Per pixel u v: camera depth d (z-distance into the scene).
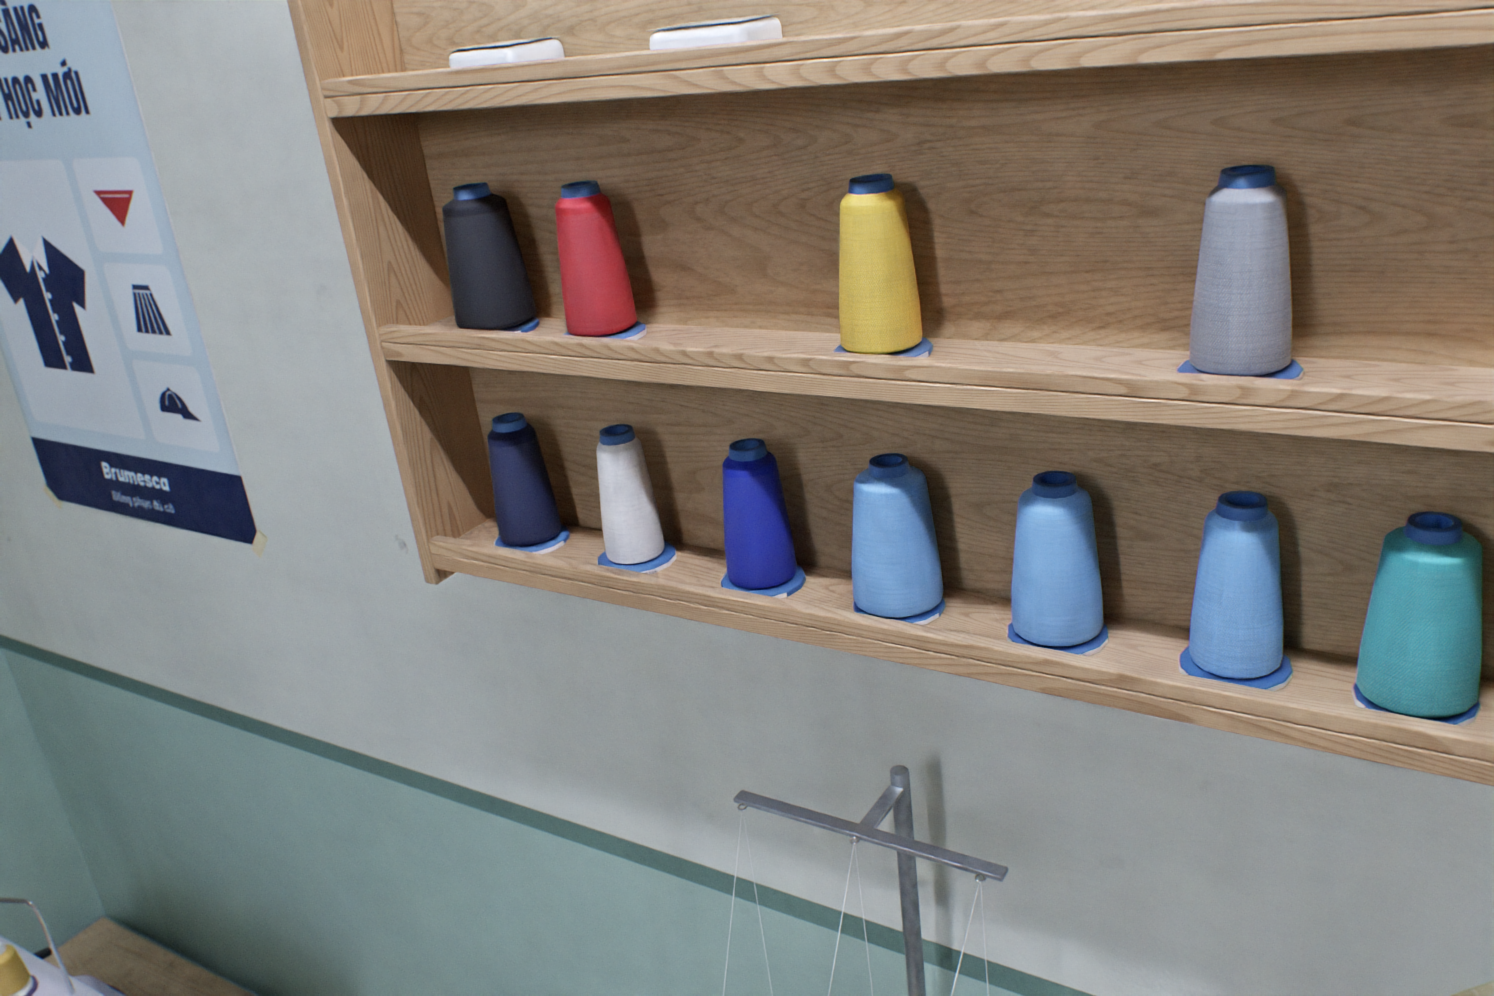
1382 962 0.820
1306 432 0.623
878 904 1.053
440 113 0.961
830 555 0.924
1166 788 0.858
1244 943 0.872
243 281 1.187
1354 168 0.642
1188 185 0.689
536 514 1.006
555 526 1.023
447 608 1.216
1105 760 0.875
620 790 1.181
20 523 1.637
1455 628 0.646
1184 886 0.881
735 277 0.873
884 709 0.966
